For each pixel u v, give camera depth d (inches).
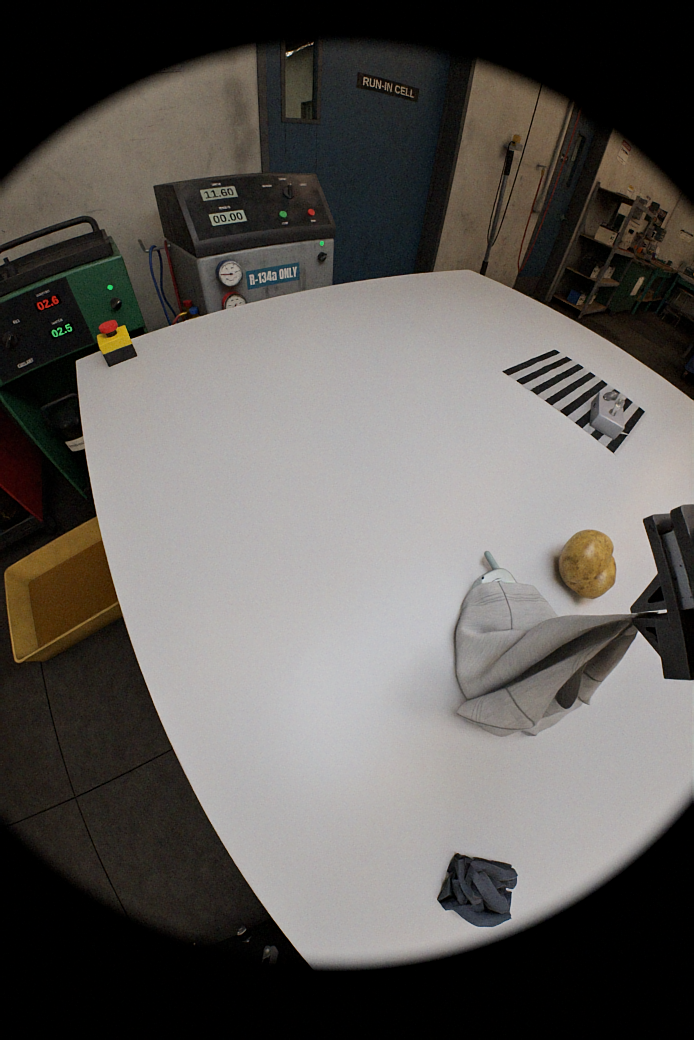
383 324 28.20
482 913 5.67
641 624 5.82
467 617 11.79
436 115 50.80
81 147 26.67
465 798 8.59
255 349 24.33
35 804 23.36
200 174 39.17
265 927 18.89
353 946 5.66
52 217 31.39
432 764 9.32
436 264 81.90
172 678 10.57
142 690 33.84
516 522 15.50
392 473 17.02
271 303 30.35
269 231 31.69
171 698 10.15
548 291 125.29
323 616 12.37
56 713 30.40
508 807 8.30
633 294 130.56
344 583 13.24
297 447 17.84
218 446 17.64
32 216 29.43
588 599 13.04
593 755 9.08
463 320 30.47
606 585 11.64
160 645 11.23
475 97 45.29
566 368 26.32
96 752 28.70
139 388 20.92
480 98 45.77
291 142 45.24
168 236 36.35
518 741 9.66
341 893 6.77
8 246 27.12
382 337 26.50
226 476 16.36
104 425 18.50
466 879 6.45
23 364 25.80
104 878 20.28
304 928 6.00
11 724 28.24
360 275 78.67
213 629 11.79
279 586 13.02
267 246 33.10
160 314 53.74
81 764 27.52
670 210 130.16
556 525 15.50
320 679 10.96
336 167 53.21
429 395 21.56
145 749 29.89
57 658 34.46
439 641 11.93
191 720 9.78
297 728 9.93
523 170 67.44
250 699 10.40
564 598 13.07
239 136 37.13
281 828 7.97
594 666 7.77
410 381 22.47
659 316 165.12
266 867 7.17
